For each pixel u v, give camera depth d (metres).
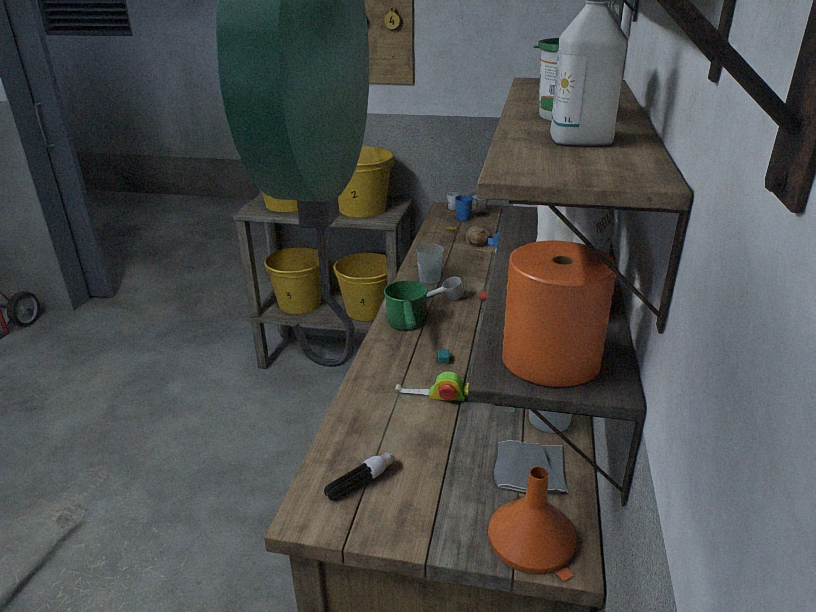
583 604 1.073
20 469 2.530
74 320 3.593
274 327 3.500
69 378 3.086
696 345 0.653
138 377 3.088
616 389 0.901
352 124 0.526
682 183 0.742
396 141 2.815
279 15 0.374
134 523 2.278
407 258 2.250
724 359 0.560
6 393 2.983
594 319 0.860
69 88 5.254
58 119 3.294
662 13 1.023
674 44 0.904
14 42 3.113
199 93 5.045
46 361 3.222
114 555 2.155
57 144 3.368
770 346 0.459
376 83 2.710
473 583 1.104
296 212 2.766
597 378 0.925
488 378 0.928
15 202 3.401
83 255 3.693
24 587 2.048
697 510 0.599
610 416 0.878
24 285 3.675
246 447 2.631
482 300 1.785
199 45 4.859
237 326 3.514
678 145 0.820
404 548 1.135
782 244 0.454
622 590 0.928
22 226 3.469
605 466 1.200
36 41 3.111
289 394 2.952
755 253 0.507
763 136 0.512
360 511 1.213
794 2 0.472
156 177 5.494
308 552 1.154
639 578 0.822
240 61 0.384
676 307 0.753
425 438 1.397
